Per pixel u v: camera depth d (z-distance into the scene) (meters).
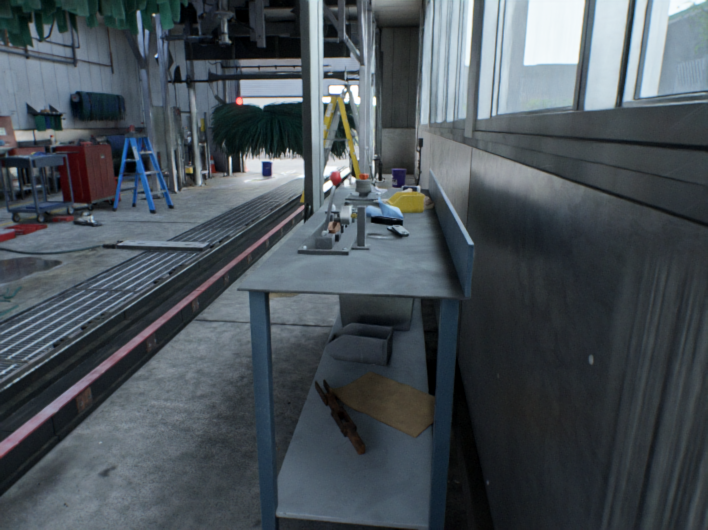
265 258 4.843
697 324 0.485
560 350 0.899
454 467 1.887
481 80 2.030
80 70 10.986
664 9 0.776
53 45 10.108
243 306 3.563
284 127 10.274
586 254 0.787
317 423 1.739
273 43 9.234
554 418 0.920
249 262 4.544
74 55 10.550
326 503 1.369
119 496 1.733
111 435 2.076
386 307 2.480
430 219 1.976
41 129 9.598
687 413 0.496
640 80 0.790
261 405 1.242
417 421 1.744
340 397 1.872
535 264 1.088
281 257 1.408
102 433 2.089
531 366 1.092
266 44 9.214
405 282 1.186
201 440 2.047
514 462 1.217
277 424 2.159
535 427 1.044
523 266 1.195
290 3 8.323
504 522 1.301
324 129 7.535
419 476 1.475
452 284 1.171
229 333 3.101
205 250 5.166
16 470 1.815
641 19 0.772
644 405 0.584
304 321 3.293
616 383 0.662
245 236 5.658
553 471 0.914
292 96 12.865
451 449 1.993
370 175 9.204
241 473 1.853
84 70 11.123
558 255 0.929
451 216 1.448
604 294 0.712
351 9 10.361
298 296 3.773
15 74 9.144
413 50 12.300
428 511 1.308
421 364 2.169
